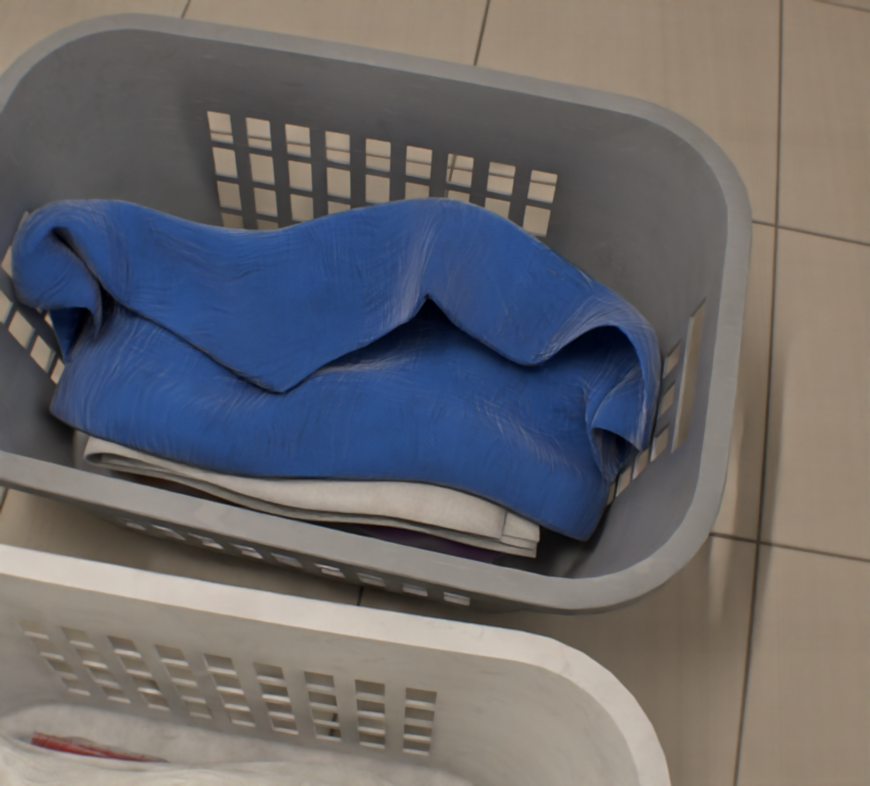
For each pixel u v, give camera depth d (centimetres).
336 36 117.6
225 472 85.6
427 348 86.7
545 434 87.4
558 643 64.0
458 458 83.4
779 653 90.8
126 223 86.4
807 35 119.3
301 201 108.6
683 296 83.2
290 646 67.1
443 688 69.4
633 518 80.6
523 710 69.6
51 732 86.7
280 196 95.9
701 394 72.3
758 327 103.6
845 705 89.0
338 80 83.4
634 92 115.0
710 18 119.8
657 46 117.8
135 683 80.3
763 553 94.5
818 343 103.0
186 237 85.2
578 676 63.2
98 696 84.5
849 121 114.3
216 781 67.4
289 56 82.3
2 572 65.1
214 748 86.6
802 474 97.5
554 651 63.8
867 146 112.9
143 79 87.1
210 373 87.0
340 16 118.8
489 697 69.6
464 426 84.1
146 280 87.5
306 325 86.6
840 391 101.0
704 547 94.7
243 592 64.9
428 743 80.5
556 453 86.3
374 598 92.4
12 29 118.0
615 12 119.8
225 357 86.7
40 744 76.8
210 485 87.7
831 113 114.7
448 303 82.2
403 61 81.6
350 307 87.4
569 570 93.1
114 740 86.6
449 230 83.4
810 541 94.9
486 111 82.8
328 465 85.9
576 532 86.3
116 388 84.6
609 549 83.4
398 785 85.7
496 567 65.8
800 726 88.3
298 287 85.7
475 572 65.7
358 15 118.9
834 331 103.6
